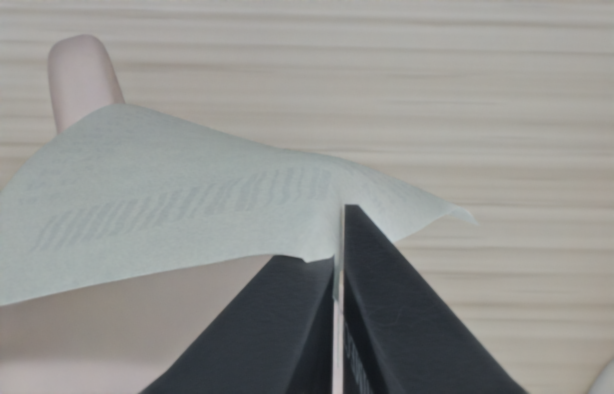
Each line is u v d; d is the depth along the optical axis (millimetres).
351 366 110
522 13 263
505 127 263
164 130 176
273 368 92
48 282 125
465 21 263
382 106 262
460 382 90
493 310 262
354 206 123
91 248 128
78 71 194
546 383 262
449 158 262
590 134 263
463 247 262
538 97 263
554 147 263
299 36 261
